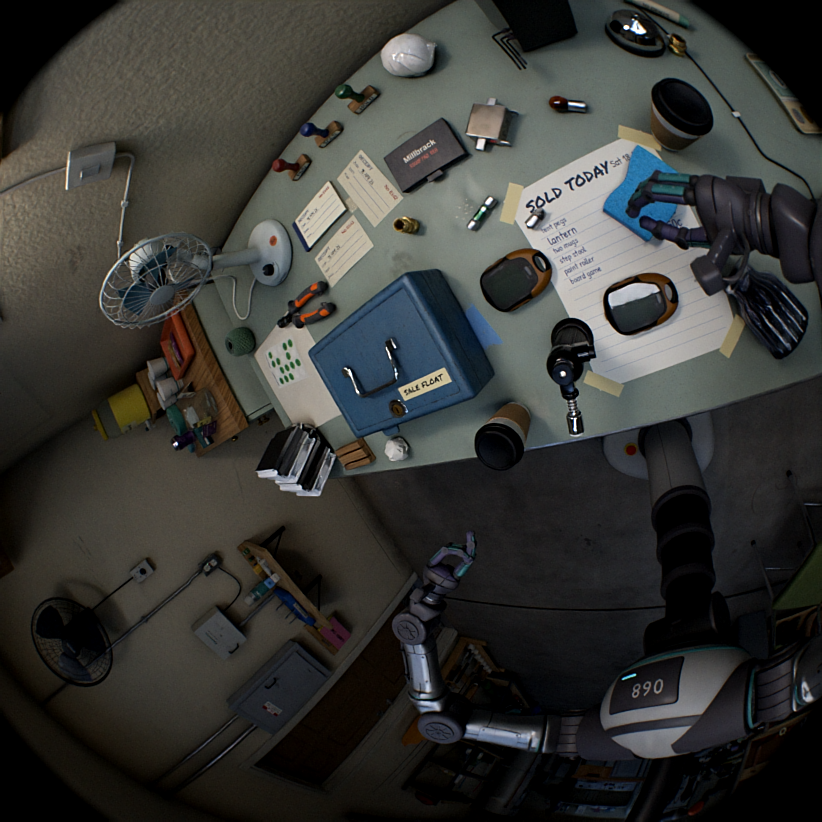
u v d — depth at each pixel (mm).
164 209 401
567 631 1723
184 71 142
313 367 662
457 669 2224
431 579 404
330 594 1784
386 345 407
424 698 366
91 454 973
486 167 307
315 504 1887
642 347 308
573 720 279
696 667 158
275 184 484
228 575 1366
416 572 2345
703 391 276
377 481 2029
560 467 1263
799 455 517
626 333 299
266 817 640
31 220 144
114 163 210
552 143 248
